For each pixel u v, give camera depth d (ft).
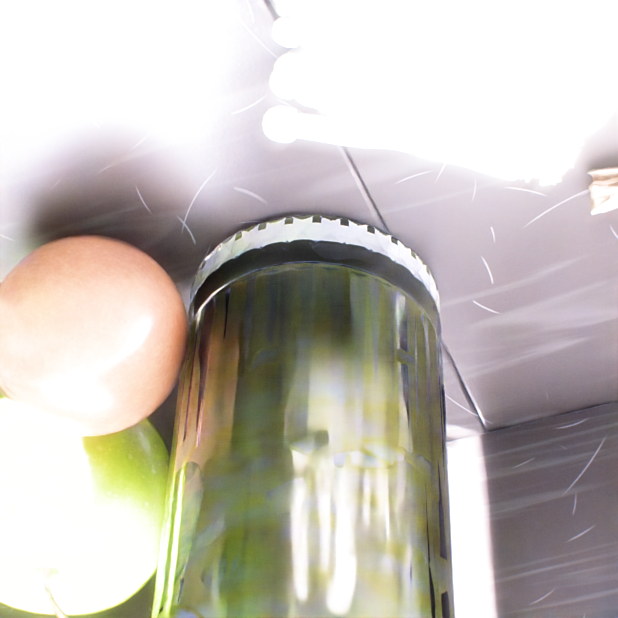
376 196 1.188
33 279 1.128
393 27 0.925
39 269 1.133
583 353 1.341
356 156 1.154
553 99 0.944
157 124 1.133
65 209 1.211
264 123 1.027
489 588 1.296
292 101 1.110
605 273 1.253
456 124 0.996
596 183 1.140
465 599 1.299
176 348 1.164
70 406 1.128
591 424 1.386
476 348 1.340
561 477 1.354
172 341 1.157
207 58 1.079
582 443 1.373
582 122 0.983
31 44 1.071
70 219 1.221
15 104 1.119
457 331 1.321
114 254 1.150
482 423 1.438
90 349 1.106
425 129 0.998
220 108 1.118
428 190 1.181
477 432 1.445
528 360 1.351
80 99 1.114
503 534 1.335
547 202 1.187
